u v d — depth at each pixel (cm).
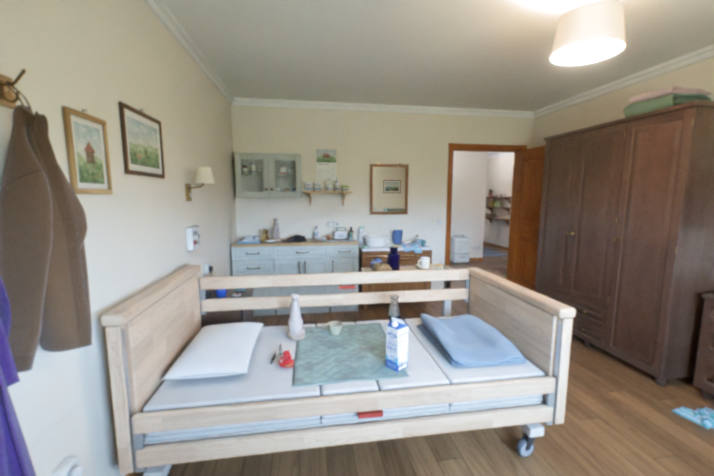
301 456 189.3
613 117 358.2
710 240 247.4
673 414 227.5
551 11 218.3
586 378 271.7
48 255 101.2
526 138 483.4
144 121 190.9
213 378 173.6
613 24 173.9
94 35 149.0
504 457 189.1
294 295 224.7
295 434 156.6
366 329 237.0
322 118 435.6
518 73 327.9
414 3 209.4
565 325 171.0
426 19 228.3
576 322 336.1
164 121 220.4
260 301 242.9
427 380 172.3
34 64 115.8
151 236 198.8
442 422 167.9
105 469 151.0
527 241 465.7
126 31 175.8
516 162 492.1
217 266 341.0
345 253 412.0
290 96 405.9
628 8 214.9
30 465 88.9
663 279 253.6
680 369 258.8
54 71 124.9
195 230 262.4
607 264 300.0
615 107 355.7
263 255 396.8
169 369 169.1
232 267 392.2
